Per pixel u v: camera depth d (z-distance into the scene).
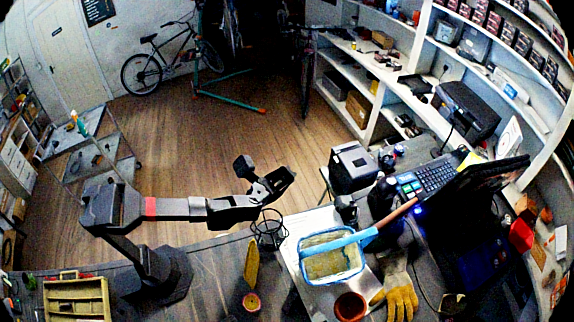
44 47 1.796
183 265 0.677
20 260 1.204
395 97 1.757
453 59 1.360
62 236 1.537
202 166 2.101
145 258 0.537
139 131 2.474
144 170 2.083
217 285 0.648
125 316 0.541
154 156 2.201
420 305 0.563
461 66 1.278
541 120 0.707
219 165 2.105
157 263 0.605
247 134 2.357
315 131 2.363
